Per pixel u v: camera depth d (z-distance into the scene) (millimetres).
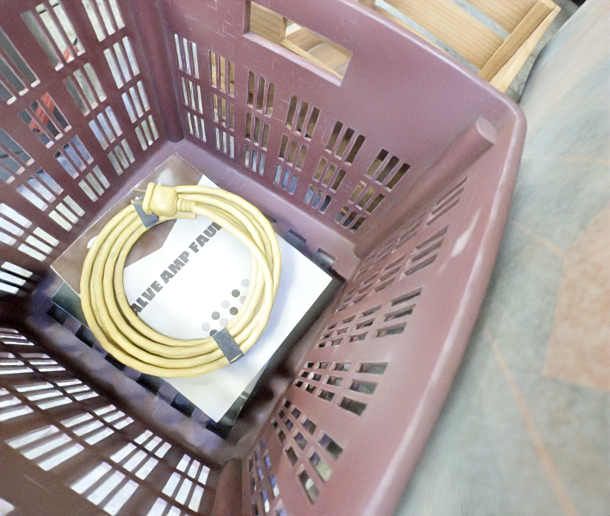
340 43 192
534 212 171
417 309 153
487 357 137
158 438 280
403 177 271
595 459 68
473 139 186
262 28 266
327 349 281
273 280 312
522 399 103
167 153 399
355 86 216
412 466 95
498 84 246
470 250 135
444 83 179
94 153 292
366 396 145
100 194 340
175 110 351
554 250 138
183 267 319
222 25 221
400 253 246
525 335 123
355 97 225
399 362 136
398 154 251
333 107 244
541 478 77
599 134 149
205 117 343
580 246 123
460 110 189
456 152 203
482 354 142
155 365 278
